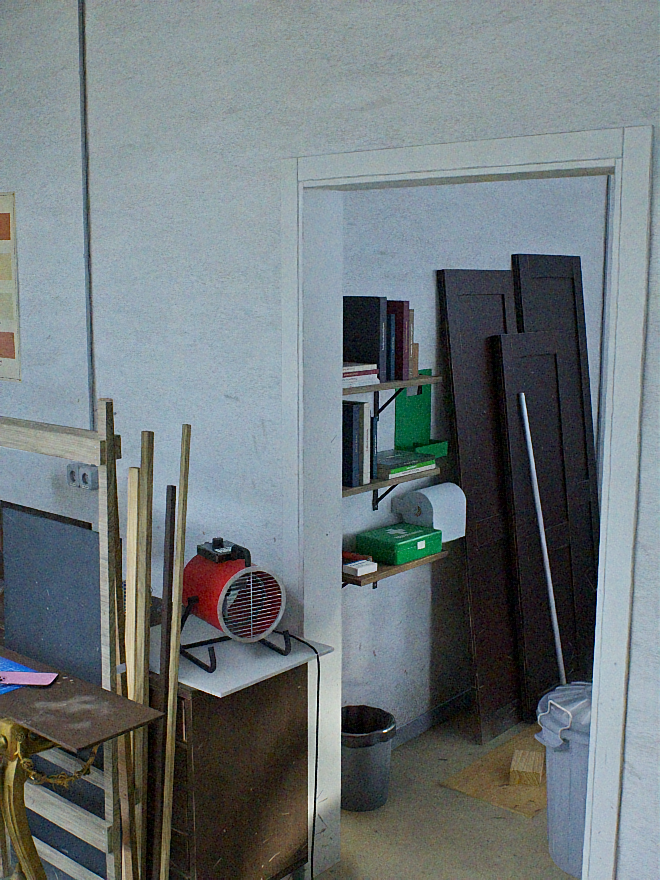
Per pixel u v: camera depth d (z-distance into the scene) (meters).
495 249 4.289
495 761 3.963
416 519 3.876
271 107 2.890
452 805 3.649
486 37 2.426
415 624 4.130
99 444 2.442
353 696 3.869
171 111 3.157
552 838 3.252
